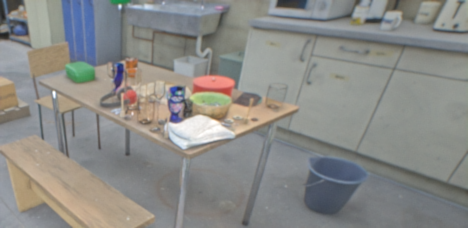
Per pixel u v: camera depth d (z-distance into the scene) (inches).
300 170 98.74
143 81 79.54
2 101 135.48
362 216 80.87
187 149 51.02
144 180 98.14
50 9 208.60
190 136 50.91
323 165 84.23
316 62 93.89
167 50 166.73
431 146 80.33
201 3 141.05
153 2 159.91
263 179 95.76
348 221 79.64
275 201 87.19
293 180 94.67
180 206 59.46
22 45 265.09
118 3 164.68
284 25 95.69
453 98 74.25
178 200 59.01
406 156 85.04
